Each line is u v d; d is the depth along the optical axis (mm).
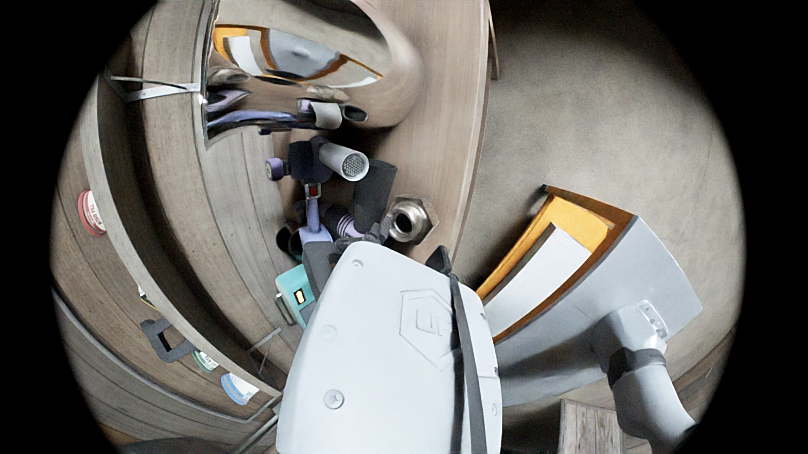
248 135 335
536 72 427
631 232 131
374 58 90
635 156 300
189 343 228
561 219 559
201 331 245
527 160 689
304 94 87
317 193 280
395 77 120
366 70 96
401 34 94
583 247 475
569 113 444
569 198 385
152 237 164
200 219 299
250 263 485
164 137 136
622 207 443
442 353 58
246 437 473
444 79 140
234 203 381
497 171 809
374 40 77
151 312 180
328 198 352
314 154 222
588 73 267
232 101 52
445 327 68
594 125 390
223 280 403
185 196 243
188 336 203
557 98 442
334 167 174
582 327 233
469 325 78
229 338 418
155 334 155
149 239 150
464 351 56
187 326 202
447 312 78
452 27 96
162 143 138
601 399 714
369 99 129
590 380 236
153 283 133
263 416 609
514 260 769
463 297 94
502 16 310
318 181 269
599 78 244
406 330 58
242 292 476
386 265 82
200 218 299
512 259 774
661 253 92
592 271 198
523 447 2049
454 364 55
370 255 82
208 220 322
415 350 54
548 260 584
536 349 322
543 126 558
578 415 785
